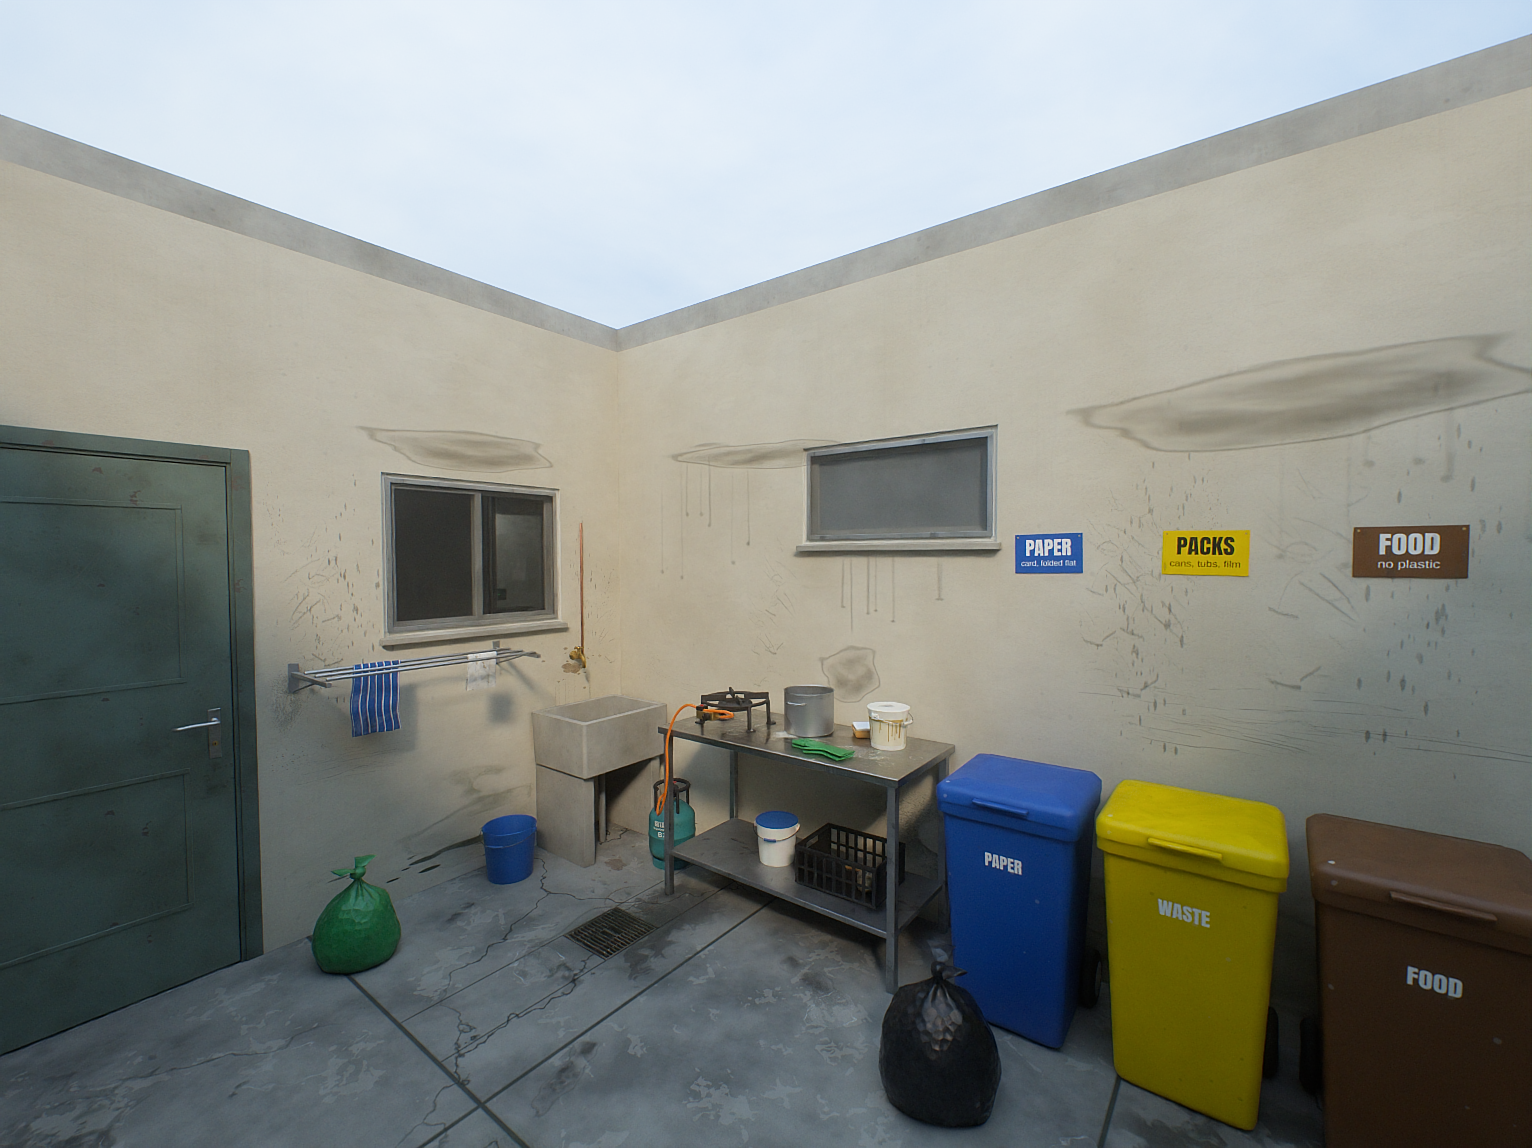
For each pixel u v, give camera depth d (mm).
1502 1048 1526
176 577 2517
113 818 2387
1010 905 2227
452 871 3408
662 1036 2282
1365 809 2081
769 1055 2193
